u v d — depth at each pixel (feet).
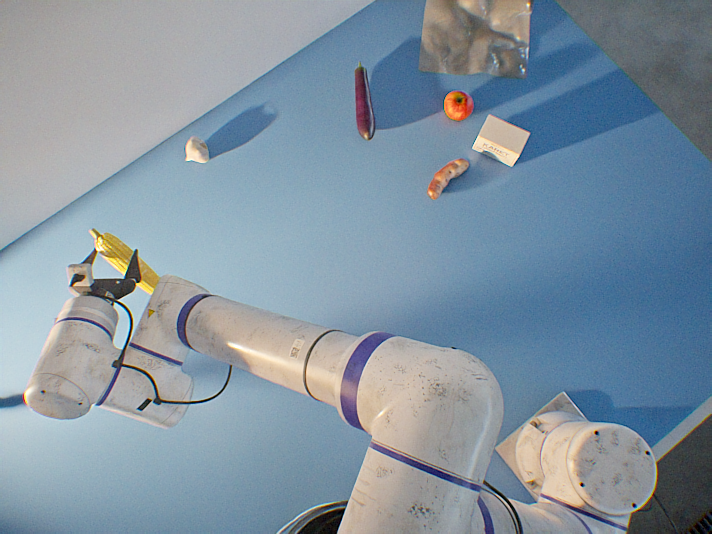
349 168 5.017
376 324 4.702
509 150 4.793
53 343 3.197
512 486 4.415
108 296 3.576
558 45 5.297
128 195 4.959
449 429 2.101
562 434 3.850
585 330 4.692
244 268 4.810
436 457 2.079
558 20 5.357
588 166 5.022
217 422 4.524
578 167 5.020
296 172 5.008
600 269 4.809
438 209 4.930
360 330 4.691
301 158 5.038
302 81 5.211
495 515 2.439
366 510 2.101
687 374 4.611
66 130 4.187
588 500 3.477
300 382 2.654
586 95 5.180
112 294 3.615
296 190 4.970
